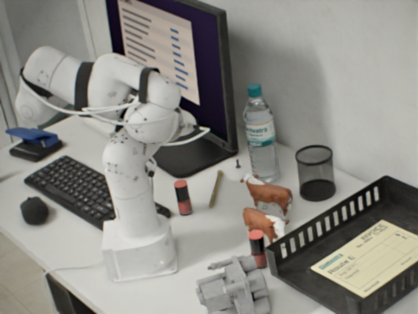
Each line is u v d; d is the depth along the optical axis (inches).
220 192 78.78
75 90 62.16
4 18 138.88
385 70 69.33
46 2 151.33
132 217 67.19
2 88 143.17
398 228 70.38
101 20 103.15
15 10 147.91
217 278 63.31
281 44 78.27
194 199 78.31
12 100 144.71
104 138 90.68
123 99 62.86
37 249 74.54
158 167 84.03
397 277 61.63
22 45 151.25
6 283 121.26
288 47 77.68
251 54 82.54
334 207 70.01
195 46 74.10
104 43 105.18
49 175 83.99
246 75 84.76
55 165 85.06
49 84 62.70
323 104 77.49
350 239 70.03
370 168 76.39
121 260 68.13
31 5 149.61
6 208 81.07
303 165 73.97
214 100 74.72
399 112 70.28
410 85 67.89
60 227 77.08
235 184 79.63
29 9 149.63
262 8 78.03
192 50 74.76
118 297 67.50
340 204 70.37
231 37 83.83
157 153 85.43
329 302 63.74
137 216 67.21
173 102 61.94
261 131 76.00
